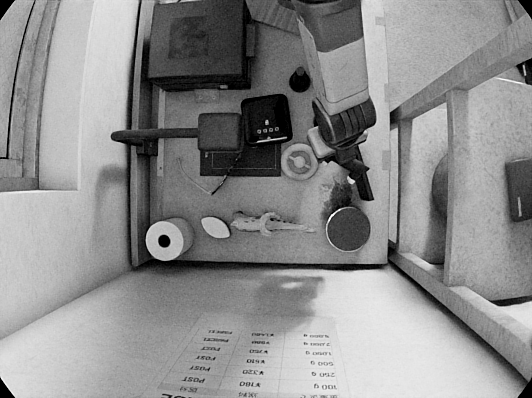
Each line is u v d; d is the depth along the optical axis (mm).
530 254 592
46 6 658
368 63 940
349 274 918
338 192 958
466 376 374
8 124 619
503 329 393
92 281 729
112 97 807
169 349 480
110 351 455
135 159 896
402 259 898
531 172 573
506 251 596
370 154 949
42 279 553
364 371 421
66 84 673
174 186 984
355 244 936
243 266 1006
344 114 517
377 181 951
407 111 860
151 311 628
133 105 891
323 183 960
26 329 477
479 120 591
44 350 422
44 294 555
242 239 978
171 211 987
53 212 595
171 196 985
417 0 1732
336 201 959
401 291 758
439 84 643
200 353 471
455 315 590
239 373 420
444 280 626
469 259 601
